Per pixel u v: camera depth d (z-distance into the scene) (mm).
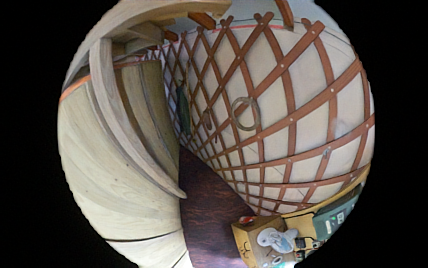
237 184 1366
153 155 861
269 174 752
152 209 505
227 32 473
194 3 107
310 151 370
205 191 1494
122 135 327
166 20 300
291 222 366
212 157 1534
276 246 164
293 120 432
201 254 496
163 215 622
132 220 224
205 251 559
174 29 632
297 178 498
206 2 107
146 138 767
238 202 1333
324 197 237
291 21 150
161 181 712
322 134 310
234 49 526
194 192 1459
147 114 820
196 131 1489
